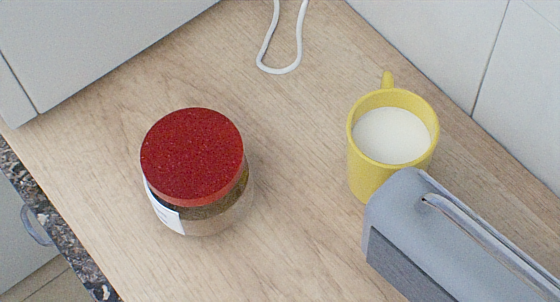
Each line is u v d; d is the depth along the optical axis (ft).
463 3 2.344
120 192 2.600
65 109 2.760
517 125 2.491
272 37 2.873
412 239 2.058
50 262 7.270
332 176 2.597
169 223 2.448
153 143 2.356
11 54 2.410
